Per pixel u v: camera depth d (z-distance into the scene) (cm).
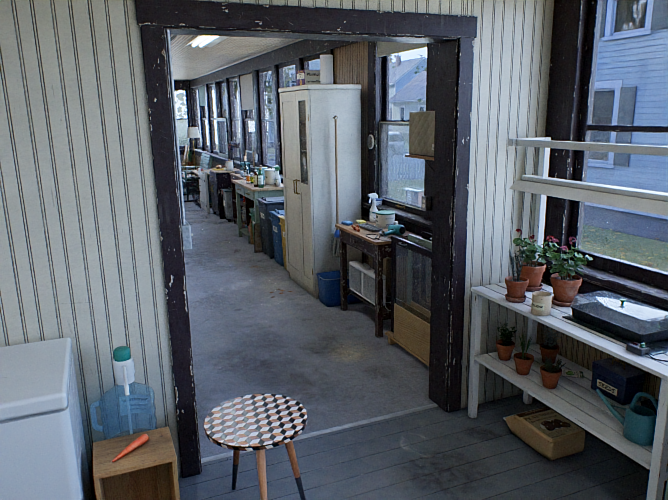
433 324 352.1
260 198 737.1
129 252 258.4
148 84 245.2
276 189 751.5
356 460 303.0
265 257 732.9
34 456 198.2
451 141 313.4
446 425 335.2
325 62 543.1
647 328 251.0
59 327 253.8
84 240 250.4
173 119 258.4
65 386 203.3
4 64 225.2
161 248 262.2
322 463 301.0
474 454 306.6
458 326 337.8
